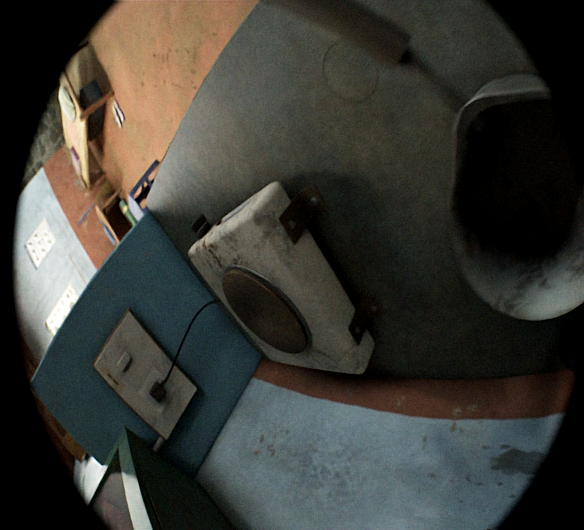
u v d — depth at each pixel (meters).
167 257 0.705
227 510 0.502
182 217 0.581
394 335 0.435
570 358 0.163
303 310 0.380
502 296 0.179
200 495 0.511
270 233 0.320
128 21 1.188
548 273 0.163
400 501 0.327
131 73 1.556
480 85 0.158
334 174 0.308
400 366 0.483
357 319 0.410
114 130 2.260
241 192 0.417
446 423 0.373
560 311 0.136
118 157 2.592
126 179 2.820
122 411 0.544
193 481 0.584
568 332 0.181
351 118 0.252
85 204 3.015
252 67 0.264
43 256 2.423
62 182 2.687
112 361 0.527
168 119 1.710
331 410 0.568
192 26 1.094
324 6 0.105
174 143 0.427
